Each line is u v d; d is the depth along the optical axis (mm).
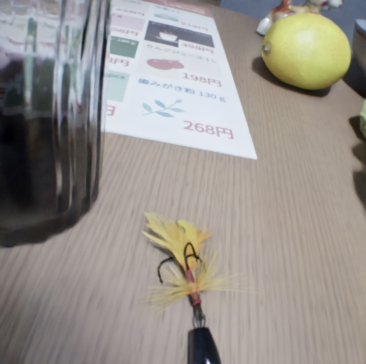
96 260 123
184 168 177
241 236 152
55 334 99
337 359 117
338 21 2356
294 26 263
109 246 129
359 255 163
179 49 304
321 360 115
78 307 108
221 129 215
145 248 133
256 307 126
